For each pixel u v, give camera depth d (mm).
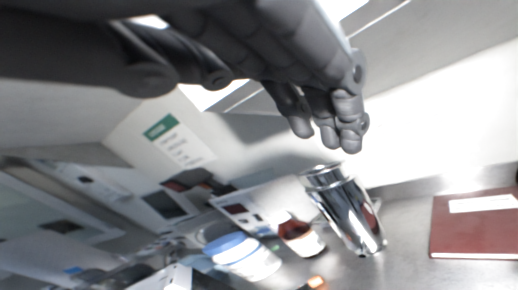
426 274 216
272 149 481
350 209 210
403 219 366
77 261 468
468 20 162
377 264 259
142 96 65
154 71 59
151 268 475
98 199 990
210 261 407
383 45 161
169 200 648
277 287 275
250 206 379
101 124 505
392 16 124
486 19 171
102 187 805
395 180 469
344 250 320
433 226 282
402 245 284
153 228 1144
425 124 353
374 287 220
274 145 470
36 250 423
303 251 308
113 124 525
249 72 81
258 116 419
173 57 64
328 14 51
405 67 236
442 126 349
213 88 86
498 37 230
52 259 439
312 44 53
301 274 289
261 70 81
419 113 341
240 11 50
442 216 303
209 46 65
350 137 102
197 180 442
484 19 170
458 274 203
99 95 388
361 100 84
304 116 110
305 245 301
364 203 220
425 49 197
